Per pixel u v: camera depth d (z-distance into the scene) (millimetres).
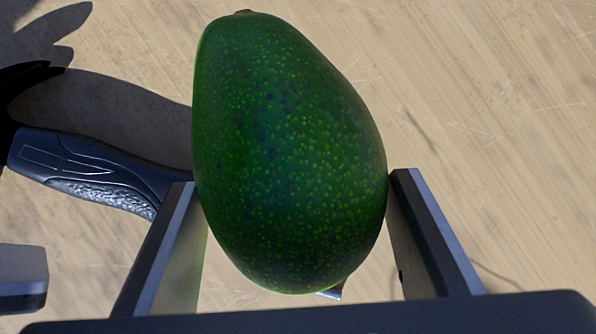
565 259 272
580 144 271
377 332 65
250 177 103
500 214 271
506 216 271
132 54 269
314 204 103
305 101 107
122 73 269
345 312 69
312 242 105
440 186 271
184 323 69
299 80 110
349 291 272
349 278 271
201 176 115
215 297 271
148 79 269
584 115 270
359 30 269
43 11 268
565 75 270
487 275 272
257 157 103
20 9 268
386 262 271
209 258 271
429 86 270
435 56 269
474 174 271
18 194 270
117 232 271
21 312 95
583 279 272
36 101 269
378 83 270
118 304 86
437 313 68
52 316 271
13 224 270
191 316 70
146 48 269
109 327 69
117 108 269
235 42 119
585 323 64
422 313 68
